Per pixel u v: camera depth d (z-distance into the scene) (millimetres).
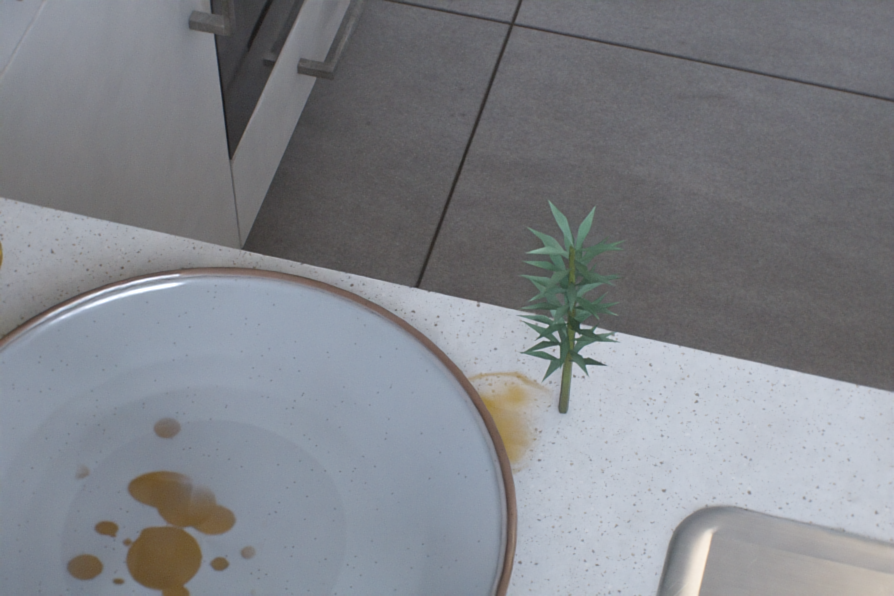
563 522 878
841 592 854
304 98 2029
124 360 914
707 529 872
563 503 884
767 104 2233
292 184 2162
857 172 2173
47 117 1369
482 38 2294
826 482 890
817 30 2304
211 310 924
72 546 860
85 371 909
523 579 861
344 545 861
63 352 910
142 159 1583
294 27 1937
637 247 2109
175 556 856
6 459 883
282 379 912
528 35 2297
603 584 859
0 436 887
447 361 896
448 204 2146
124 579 851
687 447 902
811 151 2191
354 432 896
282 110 1957
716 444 903
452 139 2201
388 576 852
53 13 1339
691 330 2044
